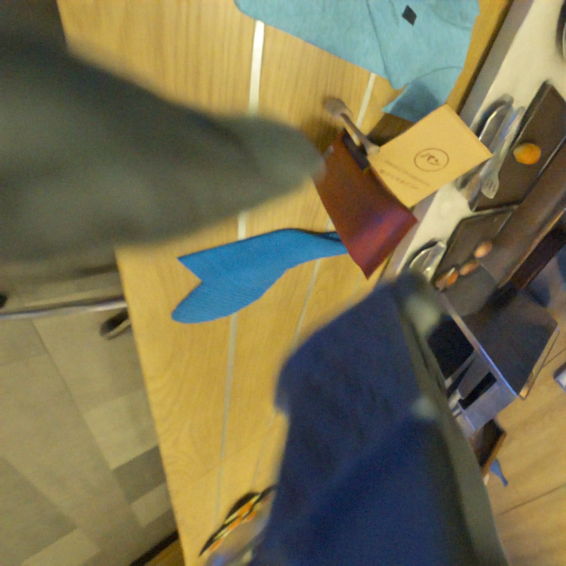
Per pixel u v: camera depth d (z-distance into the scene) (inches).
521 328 32.21
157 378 12.29
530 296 38.95
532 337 31.87
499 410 25.64
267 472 36.49
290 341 18.40
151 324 10.34
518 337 30.67
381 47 9.31
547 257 30.07
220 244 10.19
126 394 41.52
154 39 5.95
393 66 9.89
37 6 17.08
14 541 45.01
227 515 34.07
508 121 14.49
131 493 60.06
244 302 12.82
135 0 5.46
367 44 9.10
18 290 25.13
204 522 31.29
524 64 13.86
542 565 42.28
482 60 13.68
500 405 25.53
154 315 10.19
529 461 42.94
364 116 10.97
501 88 13.82
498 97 14.16
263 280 12.66
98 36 5.43
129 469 54.02
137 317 9.78
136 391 42.50
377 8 8.35
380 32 8.82
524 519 44.15
